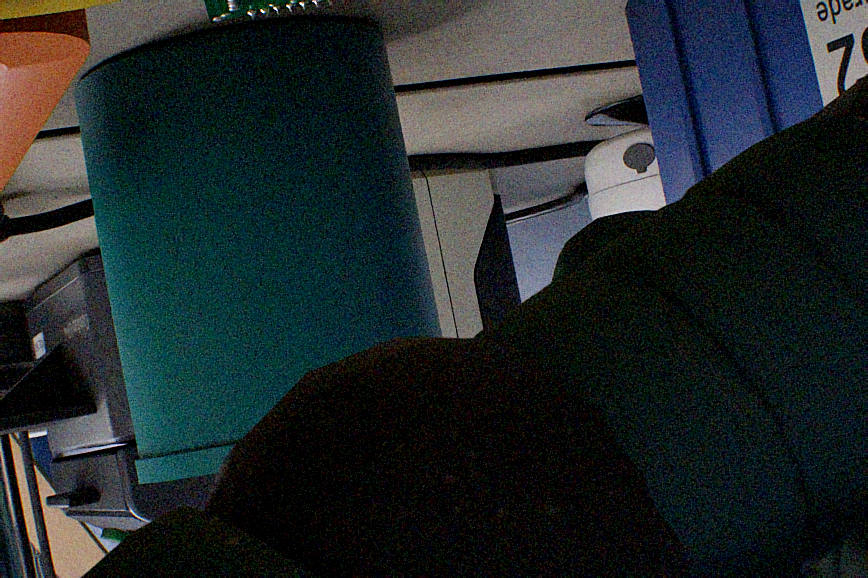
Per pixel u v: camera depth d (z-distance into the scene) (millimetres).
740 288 71
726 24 379
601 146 604
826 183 75
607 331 70
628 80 553
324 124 366
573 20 433
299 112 364
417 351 69
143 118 365
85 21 165
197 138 360
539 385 67
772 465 69
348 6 368
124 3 325
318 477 64
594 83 545
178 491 720
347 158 369
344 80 372
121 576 63
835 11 343
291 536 64
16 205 558
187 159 361
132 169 367
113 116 370
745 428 68
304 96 365
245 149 360
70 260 756
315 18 372
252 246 359
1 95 178
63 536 1134
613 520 64
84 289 725
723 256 72
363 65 378
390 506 63
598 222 133
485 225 692
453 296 680
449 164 648
